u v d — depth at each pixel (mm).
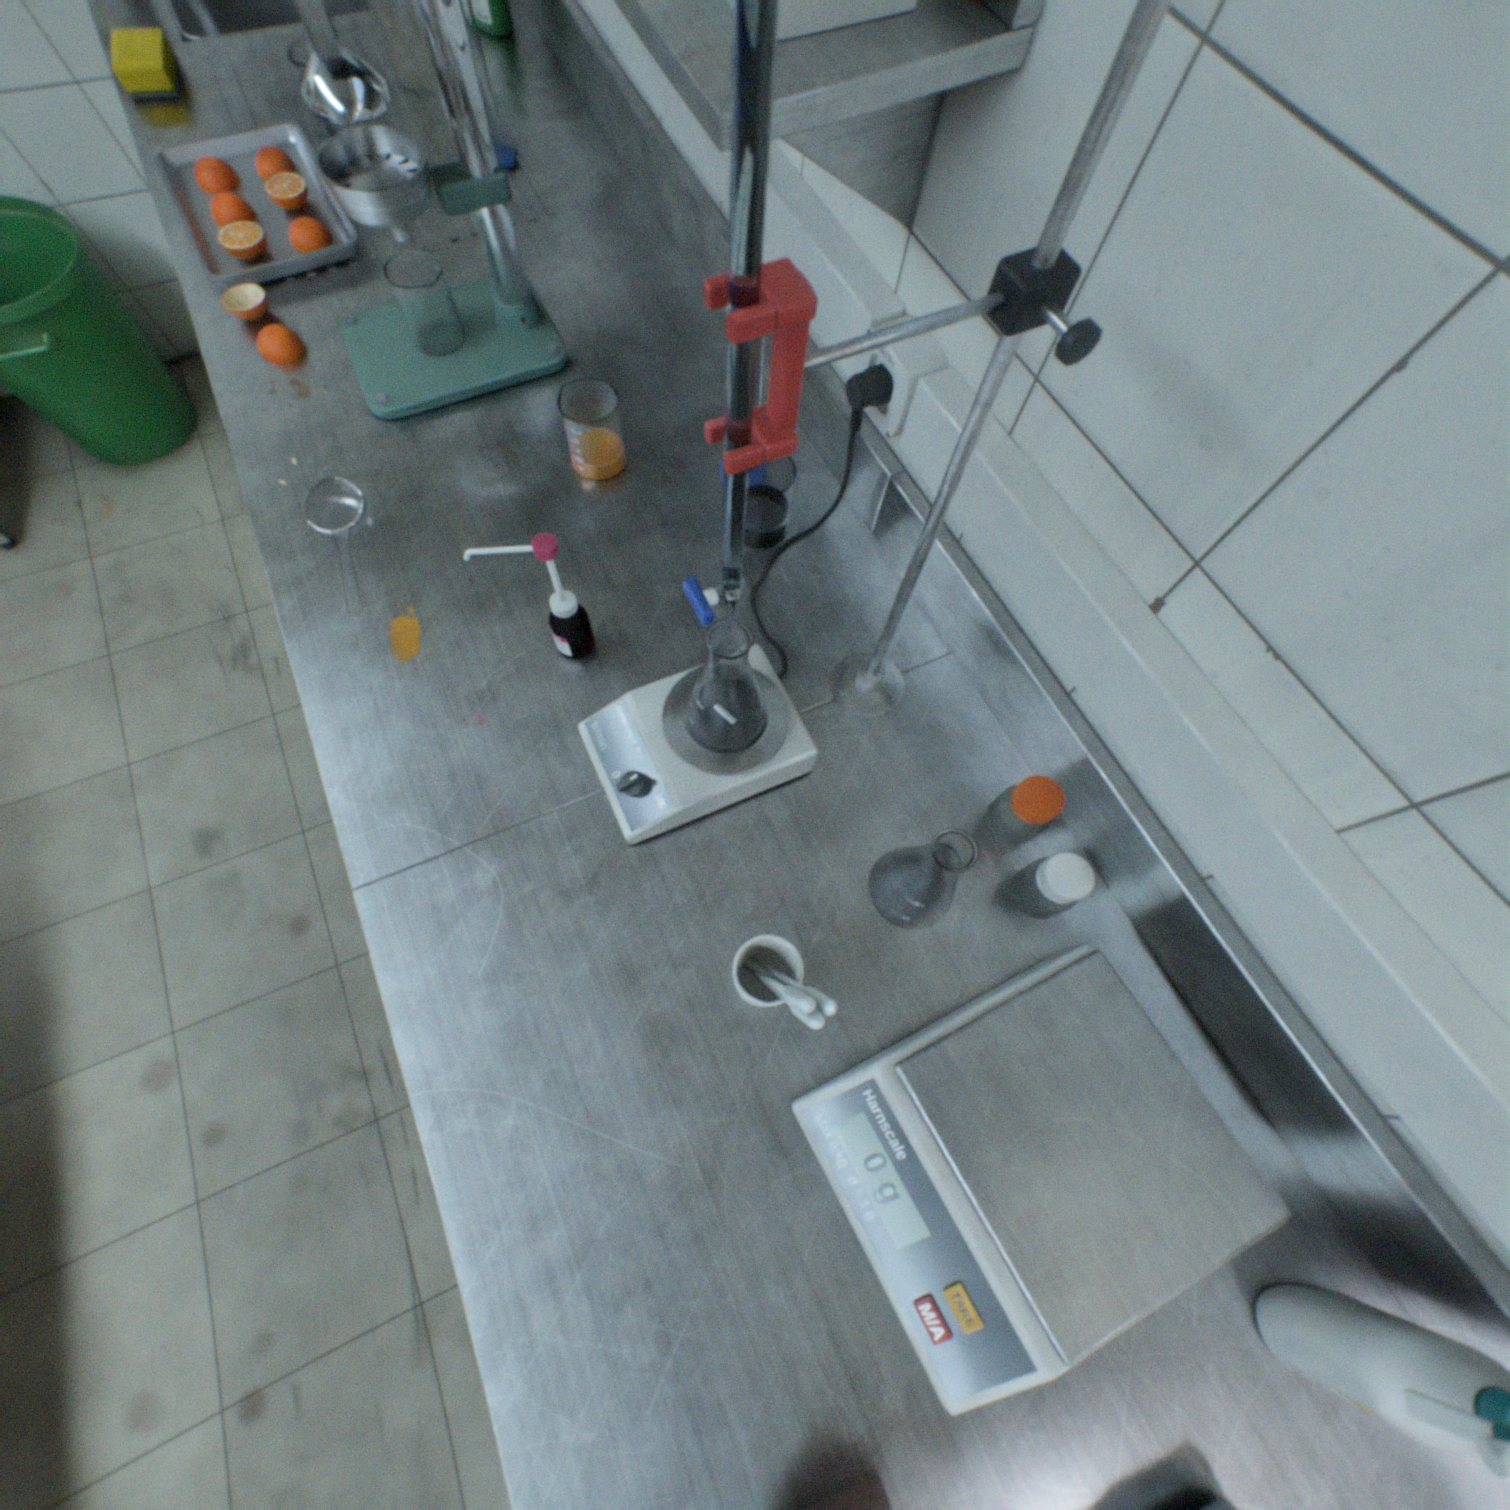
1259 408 440
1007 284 387
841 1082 622
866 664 788
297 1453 1260
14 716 1786
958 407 649
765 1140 642
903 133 582
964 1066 600
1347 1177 594
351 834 747
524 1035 674
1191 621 541
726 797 727
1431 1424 463
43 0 1632
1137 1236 555
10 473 2073
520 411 975
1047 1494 555
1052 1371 535
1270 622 485
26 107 1741
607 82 1118
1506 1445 417
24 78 1707
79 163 1840
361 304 1051
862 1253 610
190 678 1830
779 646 830
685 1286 600
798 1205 623
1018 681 735
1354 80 355
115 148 1840
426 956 701
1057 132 494
